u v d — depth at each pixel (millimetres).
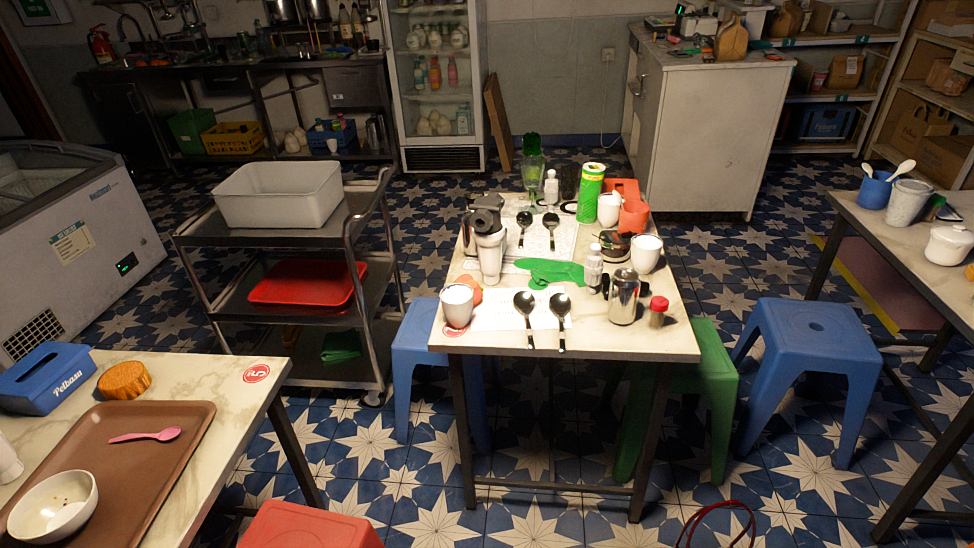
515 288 1309
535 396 1961
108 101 3736
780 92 2500
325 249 3004
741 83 2499
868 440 1706
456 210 3311
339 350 1997
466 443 1403
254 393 1063
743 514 1526
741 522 1507
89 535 822
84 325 2495
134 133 3861
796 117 3573
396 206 3419
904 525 1468
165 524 832
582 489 1470
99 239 2571
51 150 2637
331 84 3451
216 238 1551
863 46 3456
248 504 1662
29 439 1000
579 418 1861
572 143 4108
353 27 3479
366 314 1665
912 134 3200
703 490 1598
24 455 968
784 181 3346
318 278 1912
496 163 3927
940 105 2849
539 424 1850
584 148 4065
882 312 2224
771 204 3100
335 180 1674
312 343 2078
